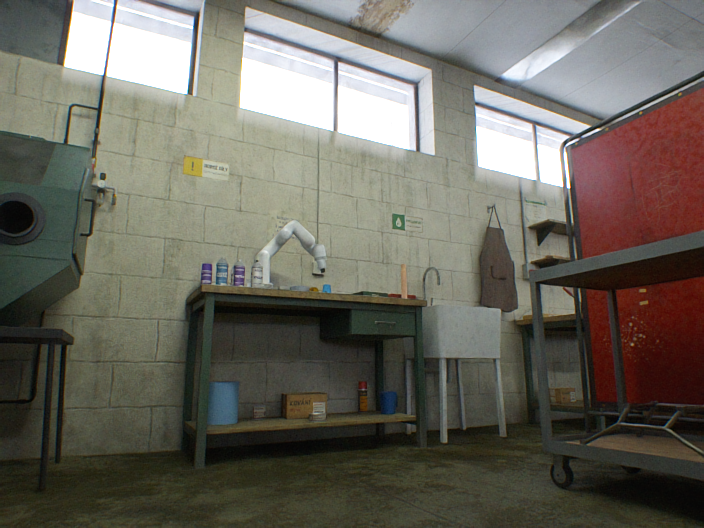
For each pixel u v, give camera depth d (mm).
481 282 3918
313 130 3517
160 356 2751
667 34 3873
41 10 3012
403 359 3512
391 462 2348
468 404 3711
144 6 3413
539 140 6049
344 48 3912
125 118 2906
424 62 4177
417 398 2840
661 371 2180
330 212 3455
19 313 2033
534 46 4064
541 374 1910
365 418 2758
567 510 1523
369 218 3604
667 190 2232
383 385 3289
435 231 3883
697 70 4347
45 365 2478
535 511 1525
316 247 2956
